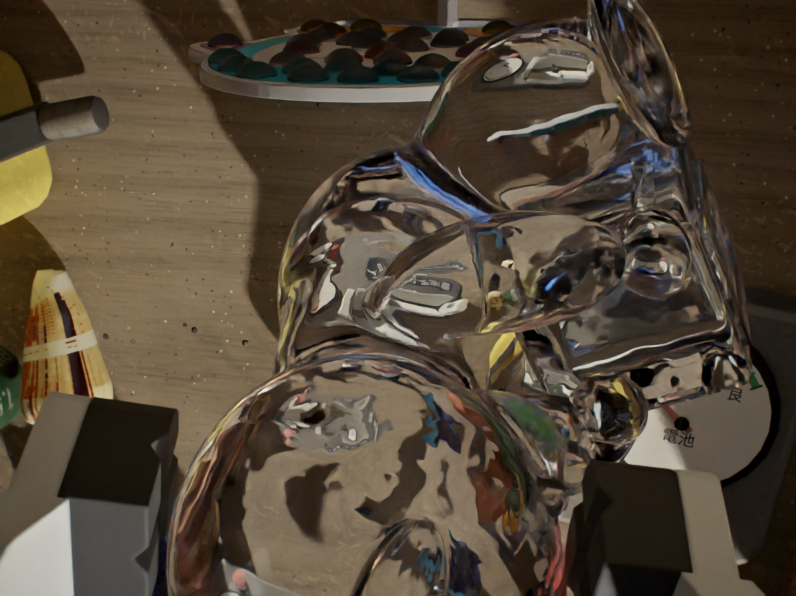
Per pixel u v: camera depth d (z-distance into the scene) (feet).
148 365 1.565
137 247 1.519
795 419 1.315
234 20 1.403
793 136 1.298
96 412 0.469
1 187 1.397
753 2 1.268
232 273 1.499
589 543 0.491
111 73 1.458
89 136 1.489
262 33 1.400
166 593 1.585
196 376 1.554
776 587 1.454
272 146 1.438
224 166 1.460
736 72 1.292
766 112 1.297
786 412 1.313
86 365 1.519
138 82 1.454
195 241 1.498
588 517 0.483
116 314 1.554
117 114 1.472
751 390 1.297
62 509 0.434
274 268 1.484
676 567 0.446
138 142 1.477
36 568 0.436
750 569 1.455
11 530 0.420
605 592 0.455
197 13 1.411
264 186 1.455
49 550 0.438
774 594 1.458
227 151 1.453
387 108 1.392
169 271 1.518
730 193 1.331
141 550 0.452
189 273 1.513
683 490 0.476
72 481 0.442
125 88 1.460
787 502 1.420
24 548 0.424
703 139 1.320
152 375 1.568
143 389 1.578
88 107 1.416
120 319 1.555
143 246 1.517
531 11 1.323
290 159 1.438
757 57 1.283
